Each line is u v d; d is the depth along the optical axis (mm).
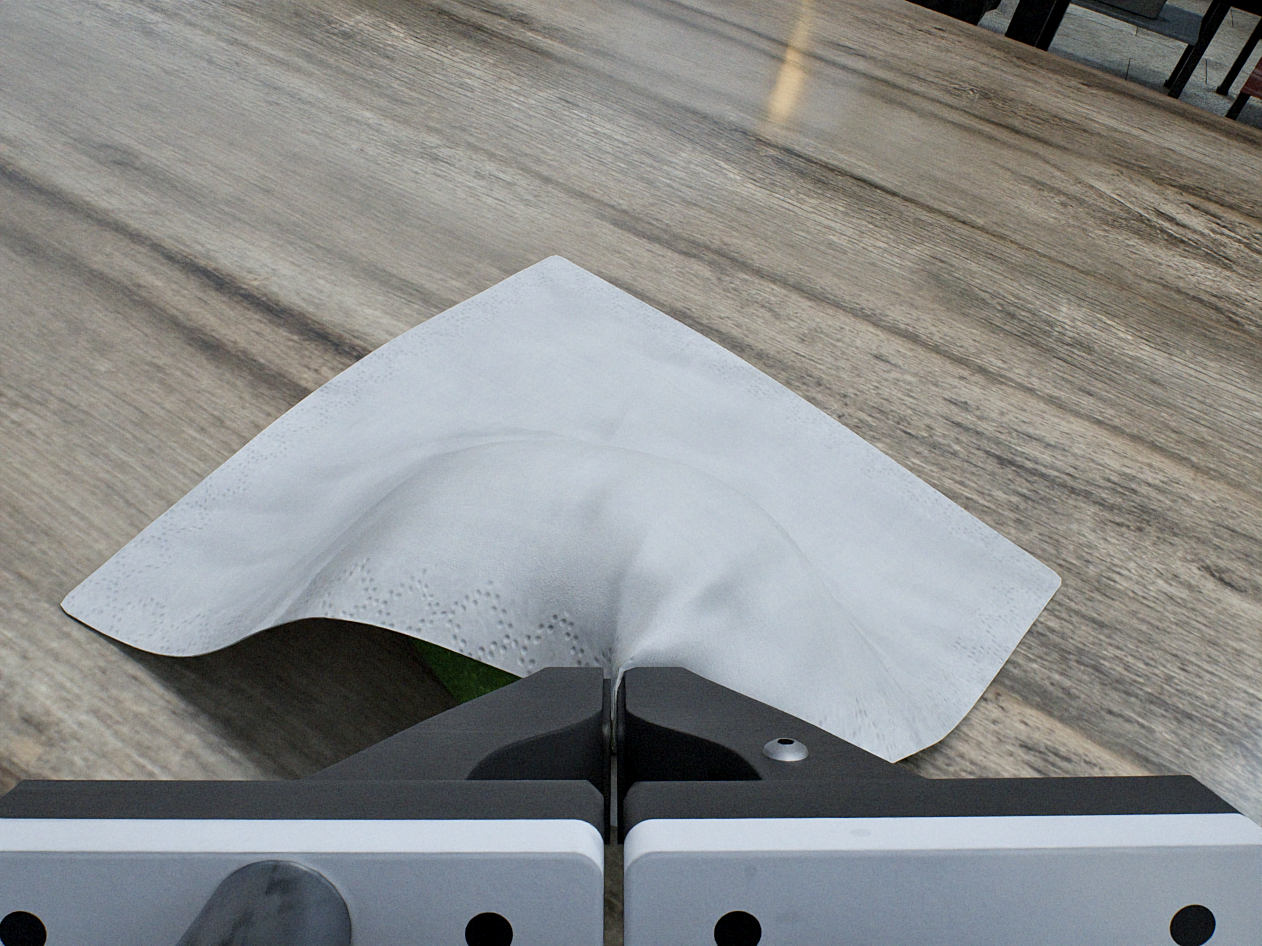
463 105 421
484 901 58
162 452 248
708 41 531
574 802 64
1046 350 361
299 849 58
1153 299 406
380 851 58
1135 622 266
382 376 283
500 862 58
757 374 316
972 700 231
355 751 199
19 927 58
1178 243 451
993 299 381
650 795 66
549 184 384
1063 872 59
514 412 280
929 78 552
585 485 171
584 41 499
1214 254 450
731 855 58
